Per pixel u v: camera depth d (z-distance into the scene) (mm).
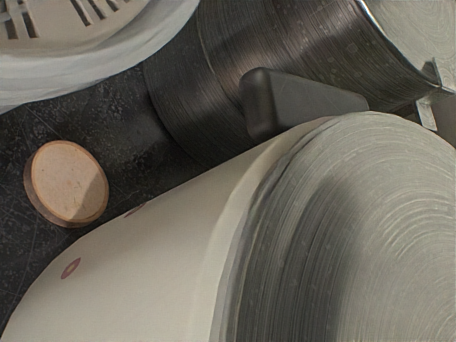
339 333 194
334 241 209
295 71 363
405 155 264
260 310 182
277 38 359
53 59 200
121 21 248
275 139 234
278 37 370
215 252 193
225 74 388
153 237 228
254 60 374
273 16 359
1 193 335
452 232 264
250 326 177
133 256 229
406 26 343
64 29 226
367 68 349
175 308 189
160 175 415
